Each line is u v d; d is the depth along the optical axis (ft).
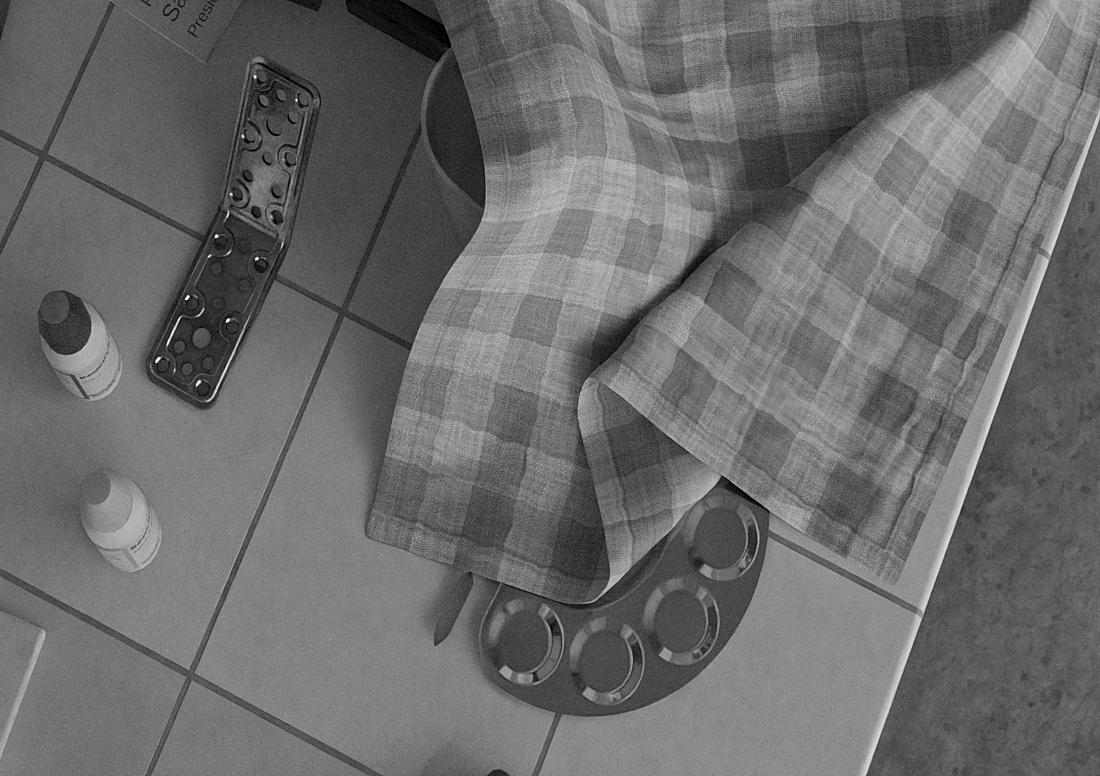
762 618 3.521
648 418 3.518
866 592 3.532
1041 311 6.650
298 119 3.524
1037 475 6.549
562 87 3.362
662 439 3.549
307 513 3.546
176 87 3.687
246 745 3.472
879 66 3.635
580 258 3.468
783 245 3.590
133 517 3.381
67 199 3.646
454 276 3.392
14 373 3.586
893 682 3.505
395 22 3.647
